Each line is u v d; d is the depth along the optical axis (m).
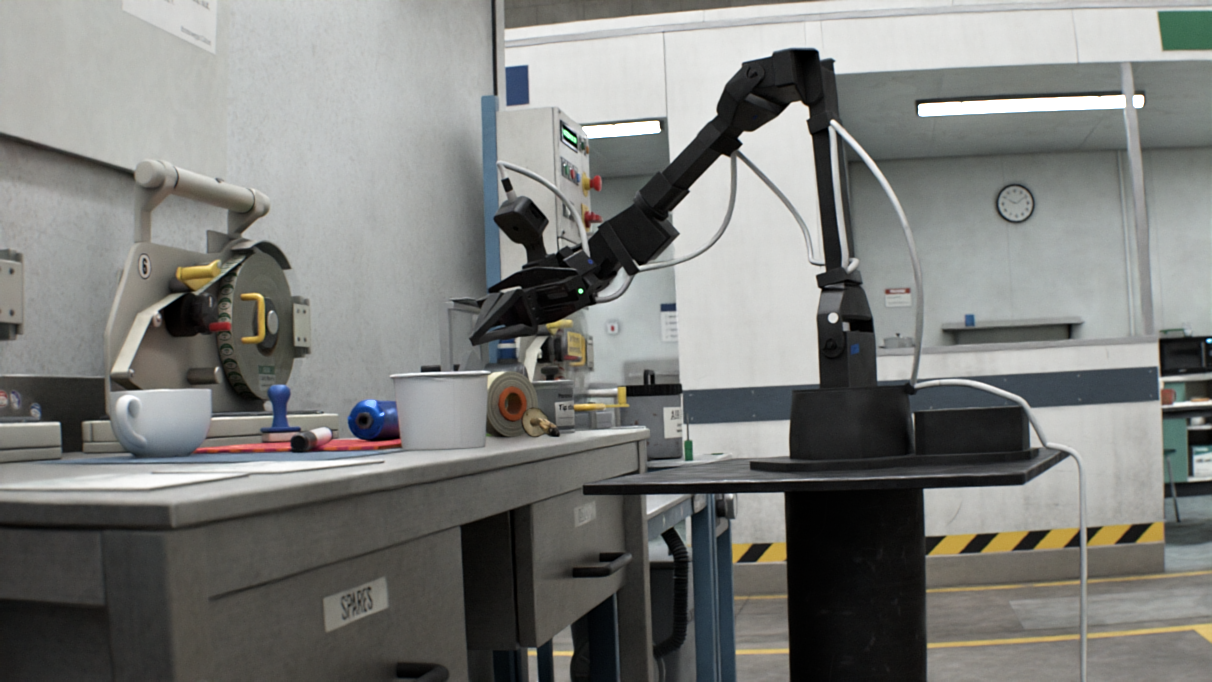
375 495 0.861
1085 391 5.853
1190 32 5.801
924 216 10.140
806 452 1.374
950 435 1.324
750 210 6.191
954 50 6.030
